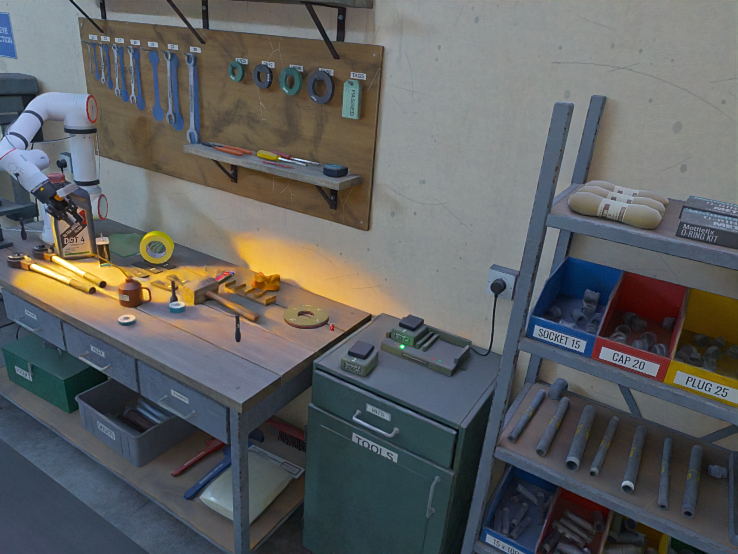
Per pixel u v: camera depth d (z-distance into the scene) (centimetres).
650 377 119.2
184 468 214.2
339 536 185.5
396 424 155.9
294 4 183.4
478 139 164.1
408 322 177.3
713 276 142.0
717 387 112.3
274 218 218.7
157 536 209.8
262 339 182.1
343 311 205.2
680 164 138.2
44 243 241.9
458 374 168.5
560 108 110.0
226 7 198.9
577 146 149.8
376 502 170.2
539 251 122.0
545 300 140.7
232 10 197.9
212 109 215.7
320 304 209.0
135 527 212.7
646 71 135.9
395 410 154.5
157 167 244.5
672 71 133.0
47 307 193.9
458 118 165.3
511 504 173.5
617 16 135.5
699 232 107.4
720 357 127.0
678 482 138.5
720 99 129.7
